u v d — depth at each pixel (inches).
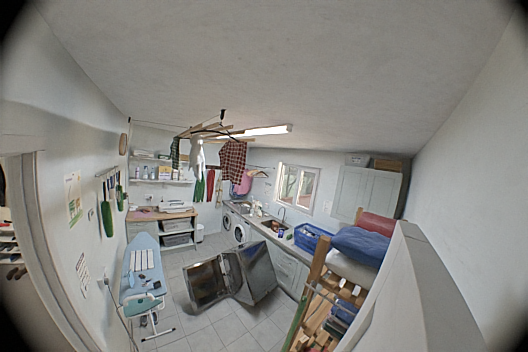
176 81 22.03
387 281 5.80
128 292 27.13
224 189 133.04
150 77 20.02
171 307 49.85
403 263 4.52
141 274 35.00
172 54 14.47
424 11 4.84
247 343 42.30
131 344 25.40
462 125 11.03
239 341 42.61
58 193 12.21
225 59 15.89
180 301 54.84
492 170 5.71
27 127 5.49
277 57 14.73
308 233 73.64
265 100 27.90
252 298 56.13
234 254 64.61
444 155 16.86
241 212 105.89
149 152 78.09
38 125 7.13
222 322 50.11
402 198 54.70
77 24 5.58
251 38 12.09
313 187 91.68
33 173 7.06
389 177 50.69
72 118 14.40
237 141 42.04
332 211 67.90
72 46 7.94
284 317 57.87
